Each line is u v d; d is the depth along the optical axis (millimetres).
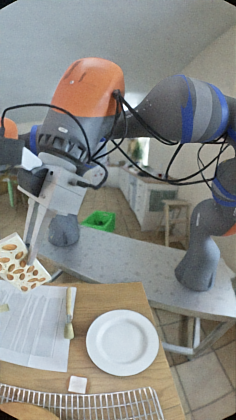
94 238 1046
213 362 587
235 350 620
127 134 299
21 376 169
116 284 519
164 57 1465
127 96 3150
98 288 494
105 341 302
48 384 171
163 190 2230
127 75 2127
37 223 209
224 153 1254
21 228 2302
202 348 558
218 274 694
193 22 701
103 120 205
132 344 297
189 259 641
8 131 363
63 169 171
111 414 127
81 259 812
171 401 148
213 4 395
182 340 805
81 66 160
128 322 362
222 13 456
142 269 762
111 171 5787
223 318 454
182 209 2187
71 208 202
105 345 291
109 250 918
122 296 466
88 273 710
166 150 2701
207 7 454
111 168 5744
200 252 584
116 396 168
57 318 355
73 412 122
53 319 349
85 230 1151
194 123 204
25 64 1432
